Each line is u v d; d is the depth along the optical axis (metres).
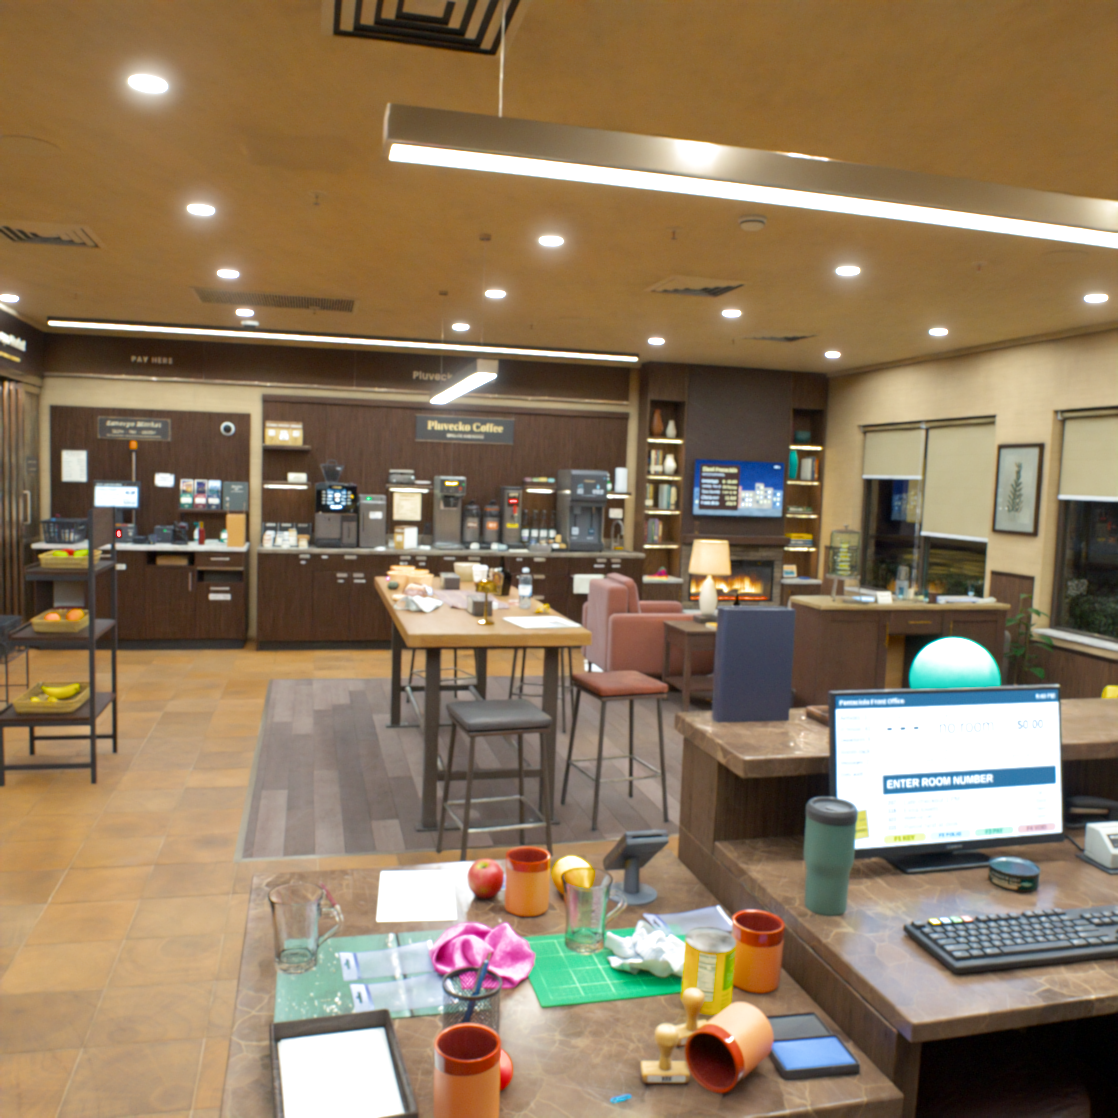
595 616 7.526
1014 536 7.195
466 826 3.706
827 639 6.122
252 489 8.852
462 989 1.354
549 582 8.932
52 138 3.420
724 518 9.705
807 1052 1.311
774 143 3.269
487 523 9.108
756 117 3.040
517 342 8.431
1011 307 5.966
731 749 1.784
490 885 1.779
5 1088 2.387
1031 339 6.991
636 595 7.301
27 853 3.863
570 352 8.717
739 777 1.863
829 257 4.876
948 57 2.545
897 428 8.779
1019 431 7.152
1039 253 4.593
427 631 4.105
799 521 10.205
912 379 8.461
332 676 7.477
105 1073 2.474
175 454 8.648
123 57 2.718
